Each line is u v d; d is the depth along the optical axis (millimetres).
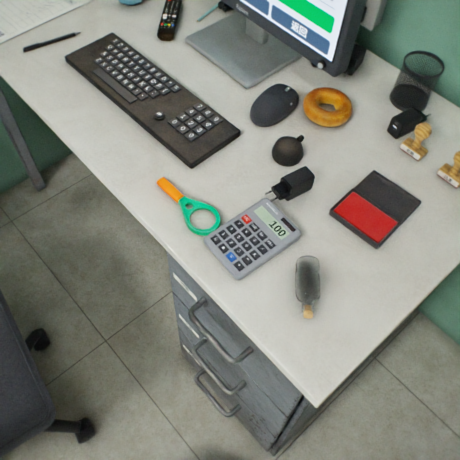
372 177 948
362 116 1043
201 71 1105
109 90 1035
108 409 1425
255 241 840
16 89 1065
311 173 896
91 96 1049
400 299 810
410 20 1064
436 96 1086
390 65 1139
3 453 955
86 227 1767
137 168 944
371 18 1092
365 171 959
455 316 1505
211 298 905
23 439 964
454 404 1467
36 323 1561
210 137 970
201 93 1065
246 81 1074
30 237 1736
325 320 785
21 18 1184
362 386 1487
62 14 1204
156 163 952
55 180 1879
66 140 980
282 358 748
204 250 848
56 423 1315
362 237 866
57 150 1891
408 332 1587
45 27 1173
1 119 1560
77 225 1770
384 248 863
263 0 994
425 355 1547
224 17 1219
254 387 1029
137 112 1002
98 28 1178
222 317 919
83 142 976
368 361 1530
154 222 877
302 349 757
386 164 971
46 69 1091
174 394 1455
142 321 1577
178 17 1213
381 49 1163
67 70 1092
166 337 1551
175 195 894
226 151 976
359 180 946
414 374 1512
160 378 1479
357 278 828
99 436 1384
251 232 853
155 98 1026
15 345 1058
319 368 742
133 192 912
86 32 1168
